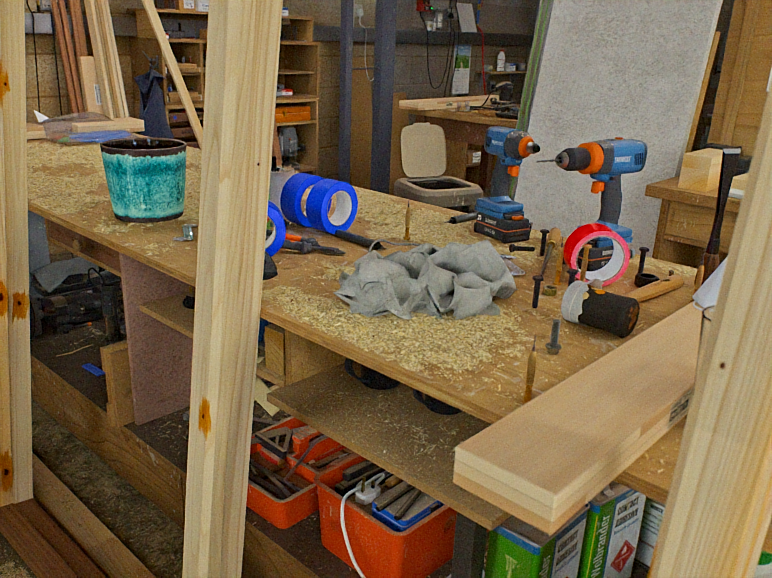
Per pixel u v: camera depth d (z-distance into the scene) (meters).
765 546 0.686
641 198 2.900
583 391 0.850
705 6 2.693
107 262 2.009
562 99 3.106
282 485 1.666
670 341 1.002
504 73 6.723
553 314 1.204
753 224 0.570
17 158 1.733
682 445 0.640
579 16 3.031
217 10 1.010
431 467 1.260
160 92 4.076
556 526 0.673
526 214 3.259
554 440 0.744
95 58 3.932
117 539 1.909
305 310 1.168
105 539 1.907
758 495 0.602
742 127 2.684
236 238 1.092
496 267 1.217
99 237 1.542
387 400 1.482
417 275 1.249
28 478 1.974
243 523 1.285
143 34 4.124
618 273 1.332
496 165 1.613
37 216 2.993
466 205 3.664
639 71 2.874
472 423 1.407
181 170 1.660
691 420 0.629
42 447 2.338
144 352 1.984
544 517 0.669
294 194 1.604
